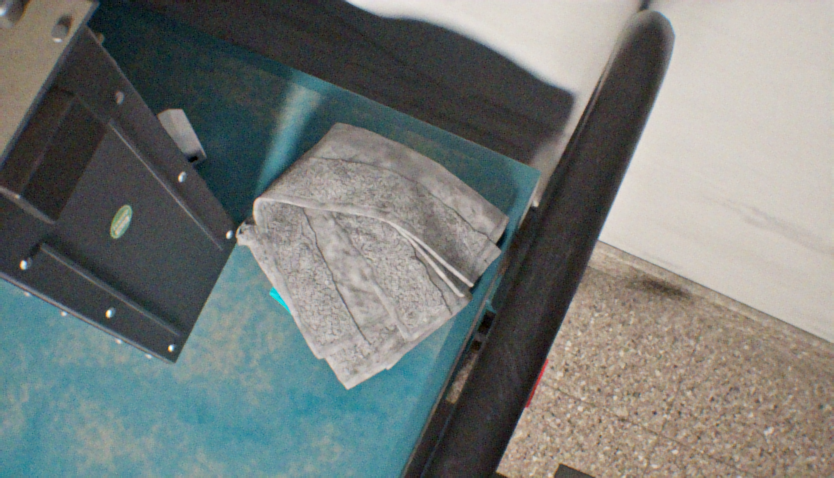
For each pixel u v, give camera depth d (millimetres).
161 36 839
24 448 729
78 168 447
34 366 750
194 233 678
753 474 1218
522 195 786
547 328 339
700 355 1270
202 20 1129
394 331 731
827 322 1122
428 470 327
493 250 760
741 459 1225
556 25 773
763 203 902
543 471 1228
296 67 1139
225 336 754
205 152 803
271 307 761
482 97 978
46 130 415
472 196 750
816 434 1231
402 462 722
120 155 521
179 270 678
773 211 908
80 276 530
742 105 751
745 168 852
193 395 740
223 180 795
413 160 742
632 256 1221
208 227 700
